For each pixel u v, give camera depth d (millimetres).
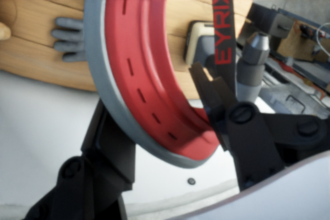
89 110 326
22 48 266
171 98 69
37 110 242
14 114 198
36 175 138
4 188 92
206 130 81
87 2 57
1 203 75
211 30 433
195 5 444
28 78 292
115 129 67
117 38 59
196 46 422
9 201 83
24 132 185
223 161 343
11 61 255
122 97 59
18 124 188
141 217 201
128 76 60
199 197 271
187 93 512
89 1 57
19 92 245
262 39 282
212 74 373
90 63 55
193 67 89
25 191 107
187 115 73
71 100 321
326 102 1123
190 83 506
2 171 107
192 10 444
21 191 104
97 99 369
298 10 2196
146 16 65
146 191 212
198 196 267
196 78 79
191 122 74
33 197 108
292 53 1997
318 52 2389
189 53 434
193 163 72
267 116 56
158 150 63
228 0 149
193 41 425
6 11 236
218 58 139
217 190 295
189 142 73
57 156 189
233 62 132
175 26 433
